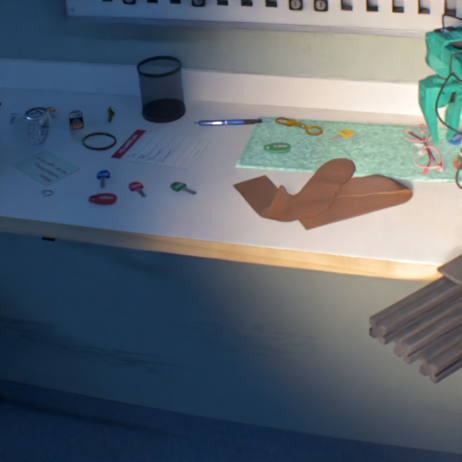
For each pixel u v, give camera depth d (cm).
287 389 217.7
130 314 223.6
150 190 163.0
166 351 225.0
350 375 209.6
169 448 230.8
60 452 233.3
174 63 189.8
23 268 228.8
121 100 193.5
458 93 139.6
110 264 218.7
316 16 170.4
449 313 122.9
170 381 229.1
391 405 209.5
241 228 150.3
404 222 146.5
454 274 128.1
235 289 209.7
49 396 246.2
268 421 224.3
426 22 163.6
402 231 144.5
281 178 161.7
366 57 175.3
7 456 233.6
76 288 225.7
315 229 147.8
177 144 175.3
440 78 139.8
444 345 117.0
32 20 196.7
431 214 147.5
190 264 210.8
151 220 155.0
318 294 202.7
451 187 153.3
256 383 220.0
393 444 214.5
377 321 123.2
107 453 231.5
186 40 186.6
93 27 192.5
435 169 157.8
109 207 159.7
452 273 128.3
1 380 249.9
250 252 146.6
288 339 210.9
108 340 229.9
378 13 166.0
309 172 162.3
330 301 202.4
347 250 142.1
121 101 193.1
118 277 219.7
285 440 224.9
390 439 214.1
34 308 233.6
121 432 237.4
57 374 241.6
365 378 208.5
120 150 175.6
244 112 183.5
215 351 219.8
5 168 174.6
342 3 169.7
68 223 156.9
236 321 213.7
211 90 187.9
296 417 220.7
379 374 206.7
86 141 180.3
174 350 224.0
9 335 241.2
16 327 238.9
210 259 208.3
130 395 236.0
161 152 173.4
